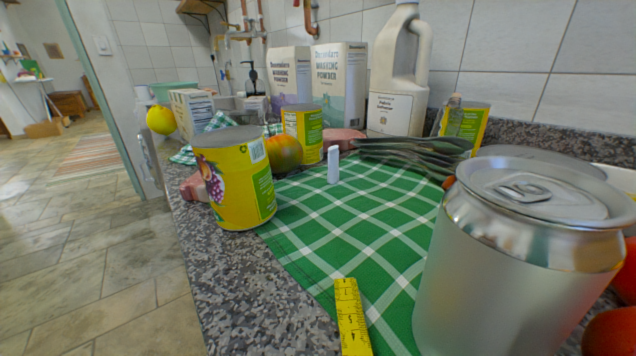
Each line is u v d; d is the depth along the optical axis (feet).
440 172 1.123
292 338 0.540
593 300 0.296
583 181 0.347
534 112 1.381
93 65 5.293
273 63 2.572
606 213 0.288
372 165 1.414
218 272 0.715
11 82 13.289
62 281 4.285
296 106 1.424
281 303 0.619
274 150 1.187
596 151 1.185
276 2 3.244
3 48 13.655
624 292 0.550
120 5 5.205
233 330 0.559
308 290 0.645
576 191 0.338
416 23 1.443
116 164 9.262
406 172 1.318
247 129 0.889
